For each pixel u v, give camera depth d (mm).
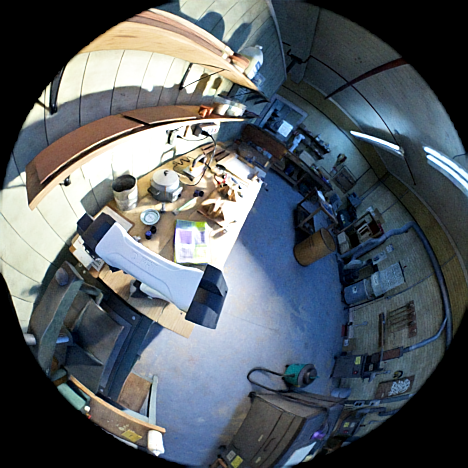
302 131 3260
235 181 1015
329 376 1181
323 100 2269
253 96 1110
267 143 1919
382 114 895
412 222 1417
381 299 1614
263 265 1916
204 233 677
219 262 652
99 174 371
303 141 3338
